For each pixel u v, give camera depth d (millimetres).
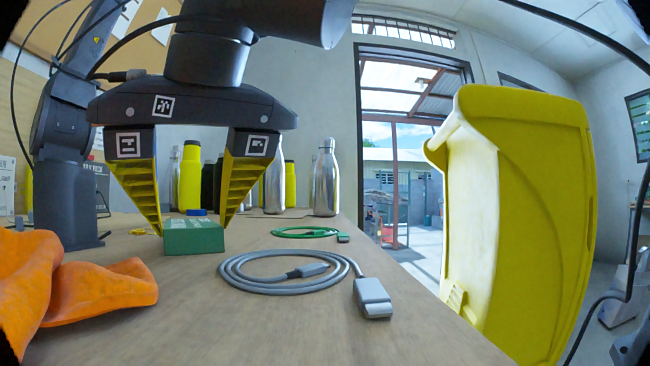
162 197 692
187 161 581
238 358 56
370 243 257
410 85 2853
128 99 84
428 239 4198
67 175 103
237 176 181
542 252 507
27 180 110
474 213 830
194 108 116
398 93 3073
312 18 79
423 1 1277
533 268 514
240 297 106
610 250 982
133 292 65
